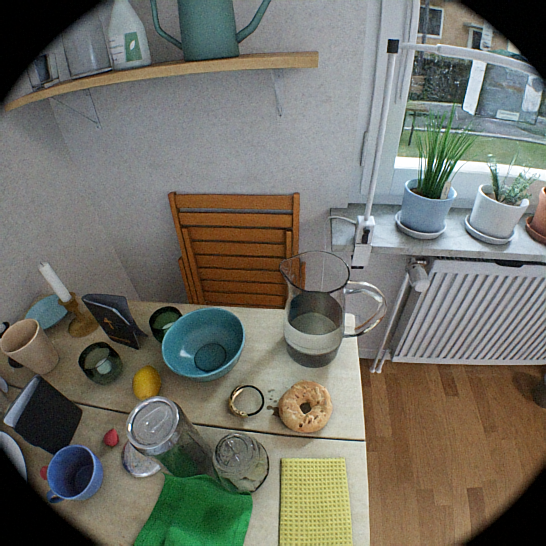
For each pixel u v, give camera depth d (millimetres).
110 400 487
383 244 697
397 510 886
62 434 415
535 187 730
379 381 1262
